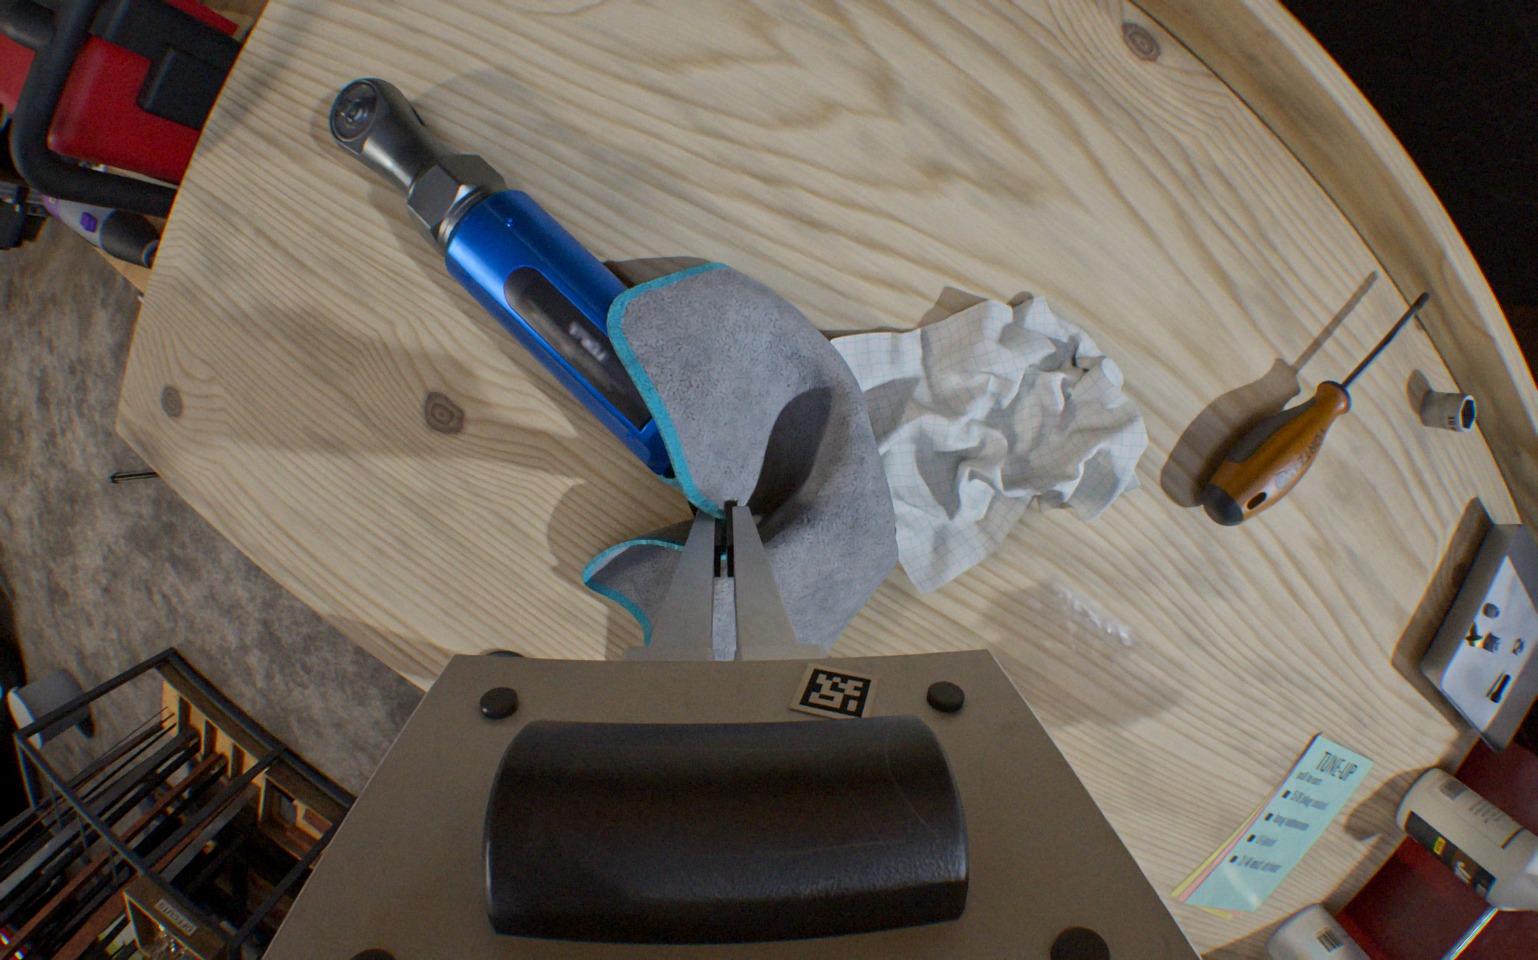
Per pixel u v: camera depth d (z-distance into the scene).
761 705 0.082
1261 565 0.235
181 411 0.222
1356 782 0.267
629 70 0.194
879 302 0.213
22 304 1.077
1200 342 0.214
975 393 0.205
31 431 1.173
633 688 0.084
